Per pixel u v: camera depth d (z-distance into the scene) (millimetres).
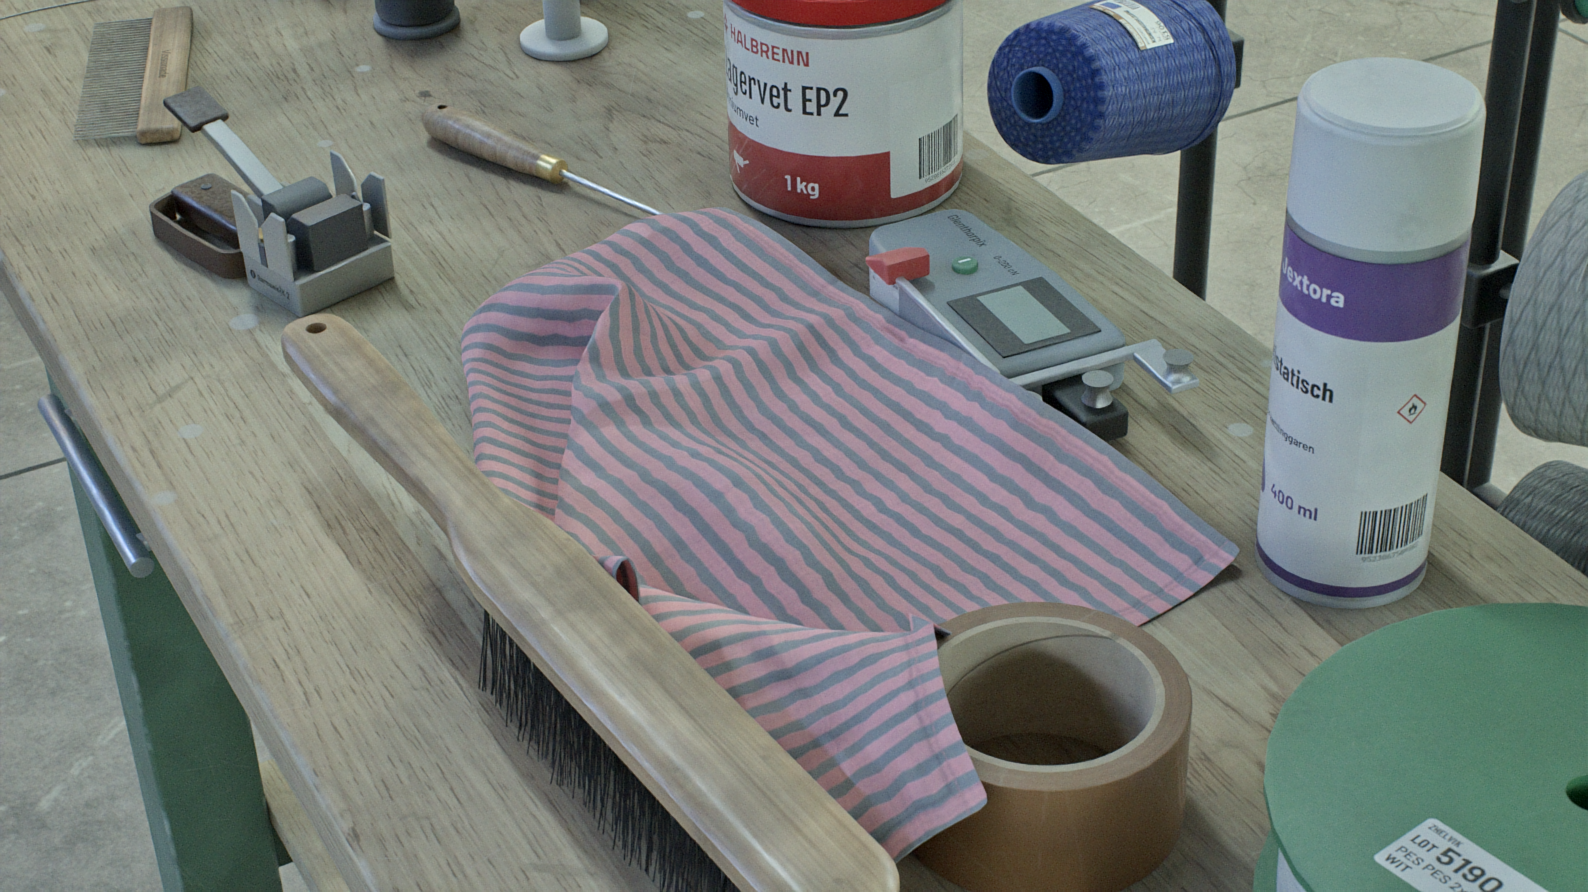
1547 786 782
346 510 1034
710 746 817
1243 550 993
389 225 1179
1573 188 1502
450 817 876
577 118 1328
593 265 1169
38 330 1171
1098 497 1006
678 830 818
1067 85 1614
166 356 1139
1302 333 909
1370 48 3231
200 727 1662
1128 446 1056
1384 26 3285
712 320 1147
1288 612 959
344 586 990
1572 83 3131
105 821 2074
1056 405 1060
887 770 826
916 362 1098
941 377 1077
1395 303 886
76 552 2391
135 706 1643
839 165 1198
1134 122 1637
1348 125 859
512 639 959
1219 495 1025
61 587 2345
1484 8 3323
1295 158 888
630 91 1353
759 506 992
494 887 847
